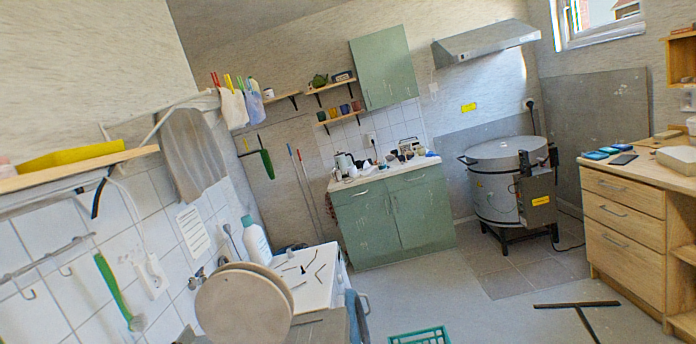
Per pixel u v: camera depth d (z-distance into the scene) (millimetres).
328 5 2584
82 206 778
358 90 2835
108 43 1021
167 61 1355
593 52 2018
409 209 2540
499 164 2150
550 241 2352
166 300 978
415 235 2595
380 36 2430
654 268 1335
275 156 3034
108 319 763
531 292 1913
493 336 1691
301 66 2807
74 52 875
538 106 2782
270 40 2764
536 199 2043
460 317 1903
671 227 1241
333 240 3229
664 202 1219
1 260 574
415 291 2282
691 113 1486
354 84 2823
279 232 3239
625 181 1386
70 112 816
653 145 1510
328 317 958
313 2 2404
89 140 855
